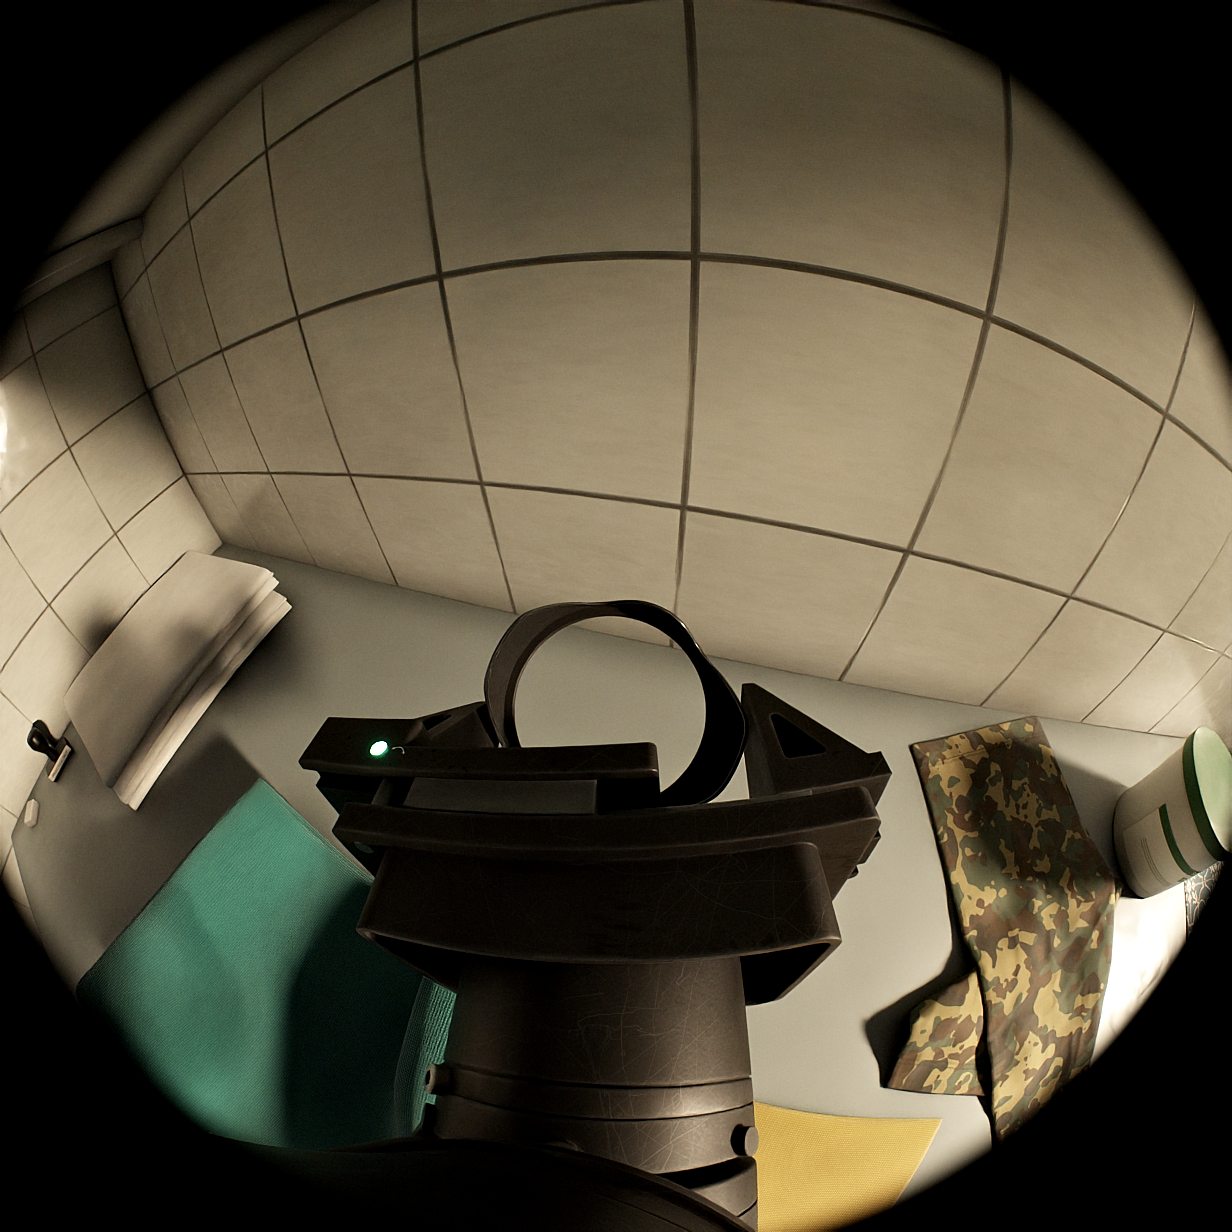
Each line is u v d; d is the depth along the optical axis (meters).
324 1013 0.152
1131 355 0.091
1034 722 0.272
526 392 0.246
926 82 0.058
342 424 0.304
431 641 0.385
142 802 0.238
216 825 0.193
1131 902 0.123
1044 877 0.175
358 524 0.390
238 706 0.329
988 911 0.175
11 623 0.190
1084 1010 0.078
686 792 0.139
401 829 0.069
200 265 0.205
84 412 0.255
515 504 0.312
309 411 0.303
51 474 0.229
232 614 0.348
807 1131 0.102
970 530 0.208
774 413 0.210
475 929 0.055
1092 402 0.122
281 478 0.380
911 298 0.142
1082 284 0.087
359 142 0.137
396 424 0.290
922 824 0.237
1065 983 0.104
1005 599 0.225
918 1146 0.068
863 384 0.181
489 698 0.126
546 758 0.083
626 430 0.246
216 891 0.172
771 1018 0.166
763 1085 0.134
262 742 0.303
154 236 0.175
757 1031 0.161
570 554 0.331
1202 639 0.139
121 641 0.319
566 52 0.094
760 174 0.126
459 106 0.121
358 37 0.074
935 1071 0.107
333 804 0.095
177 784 0.260
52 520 0.245
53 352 0.171
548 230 0.172
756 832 0.062
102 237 0.122
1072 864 0.167
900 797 0.255
